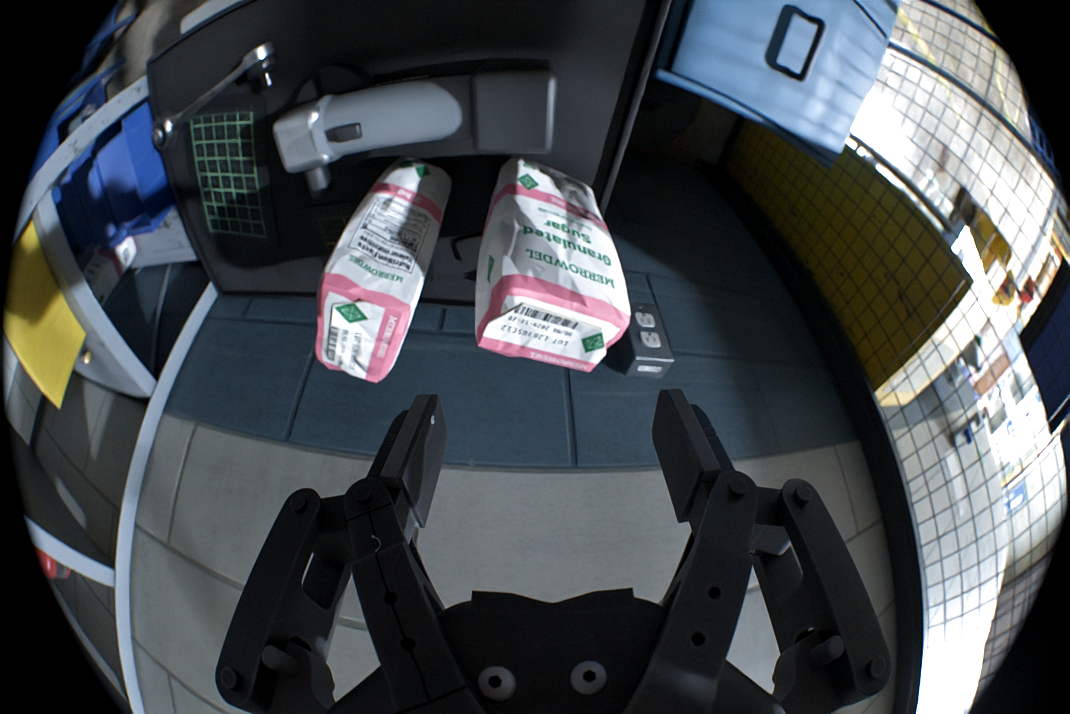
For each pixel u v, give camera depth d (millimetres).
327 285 197
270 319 456
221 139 237
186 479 269
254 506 295
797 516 58
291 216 359
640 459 447
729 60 350
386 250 238
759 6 262
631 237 774
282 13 154
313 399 401
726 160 1114
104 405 233
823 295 705
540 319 239
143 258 403
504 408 456
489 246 259
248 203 322
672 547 379
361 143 238
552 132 238
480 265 283
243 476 310
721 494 68
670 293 676
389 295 221
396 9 197
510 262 225
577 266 249
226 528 263
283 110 246
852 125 375
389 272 229
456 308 515
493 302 231
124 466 214
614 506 403
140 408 280
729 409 527
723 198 1129
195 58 133
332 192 347
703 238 866
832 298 703
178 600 168
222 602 205
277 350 427
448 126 236
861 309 602
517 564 342
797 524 57
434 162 340
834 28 238
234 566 241
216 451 312
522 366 502
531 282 222
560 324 244
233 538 260
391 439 93
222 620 191
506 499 385
